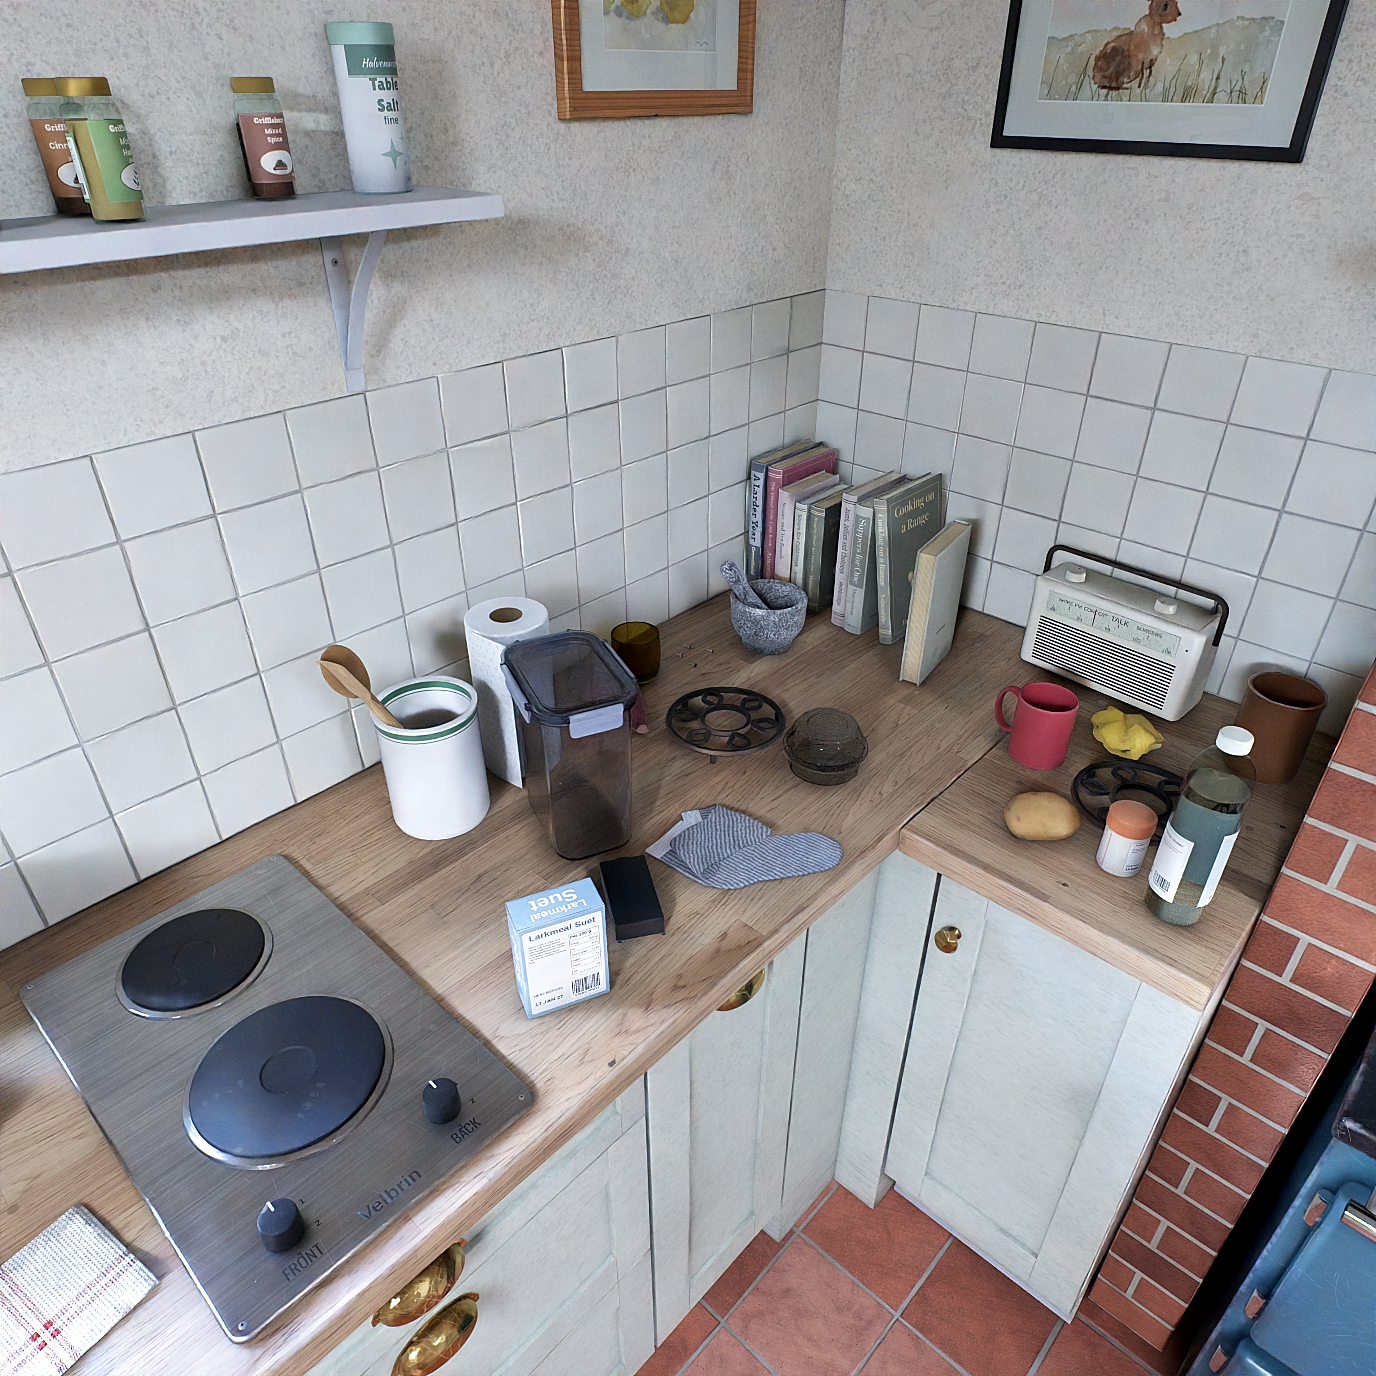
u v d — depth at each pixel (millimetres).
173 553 1055
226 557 1102
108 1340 744
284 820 1270
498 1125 891
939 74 1447
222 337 1016
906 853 1268
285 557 1153
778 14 1410
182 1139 878
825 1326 1590
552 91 1190
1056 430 1534
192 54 903
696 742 1386
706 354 1554
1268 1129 1248
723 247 1504
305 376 1097
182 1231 807
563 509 1452
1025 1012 1304
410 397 1196
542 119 1194
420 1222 823
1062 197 1399
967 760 1383
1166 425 1418
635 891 1126
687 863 1182
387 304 1137
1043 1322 1596
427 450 1242
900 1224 1733
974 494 1678
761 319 1620
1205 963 1065
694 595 1767
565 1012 1010
